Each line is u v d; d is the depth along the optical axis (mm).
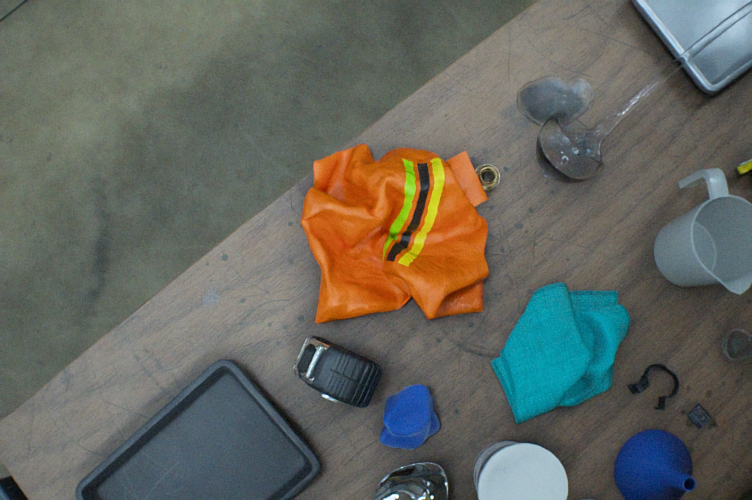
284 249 778
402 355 763
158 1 1771
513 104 800
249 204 1701
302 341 765
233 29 1759
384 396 757
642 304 770
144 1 1771
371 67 1746
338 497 743
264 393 758
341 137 1722
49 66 1748
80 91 1739
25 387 1642
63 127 1726
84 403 755
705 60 805
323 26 1760
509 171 789
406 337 766
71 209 1699
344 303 731
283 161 1715
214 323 767
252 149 1718
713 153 793
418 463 703
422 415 715
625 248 778
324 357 682
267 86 1739
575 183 788
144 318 768
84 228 1693
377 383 710
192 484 742
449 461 749
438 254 747
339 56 1750
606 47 809
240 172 1711
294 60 1748
